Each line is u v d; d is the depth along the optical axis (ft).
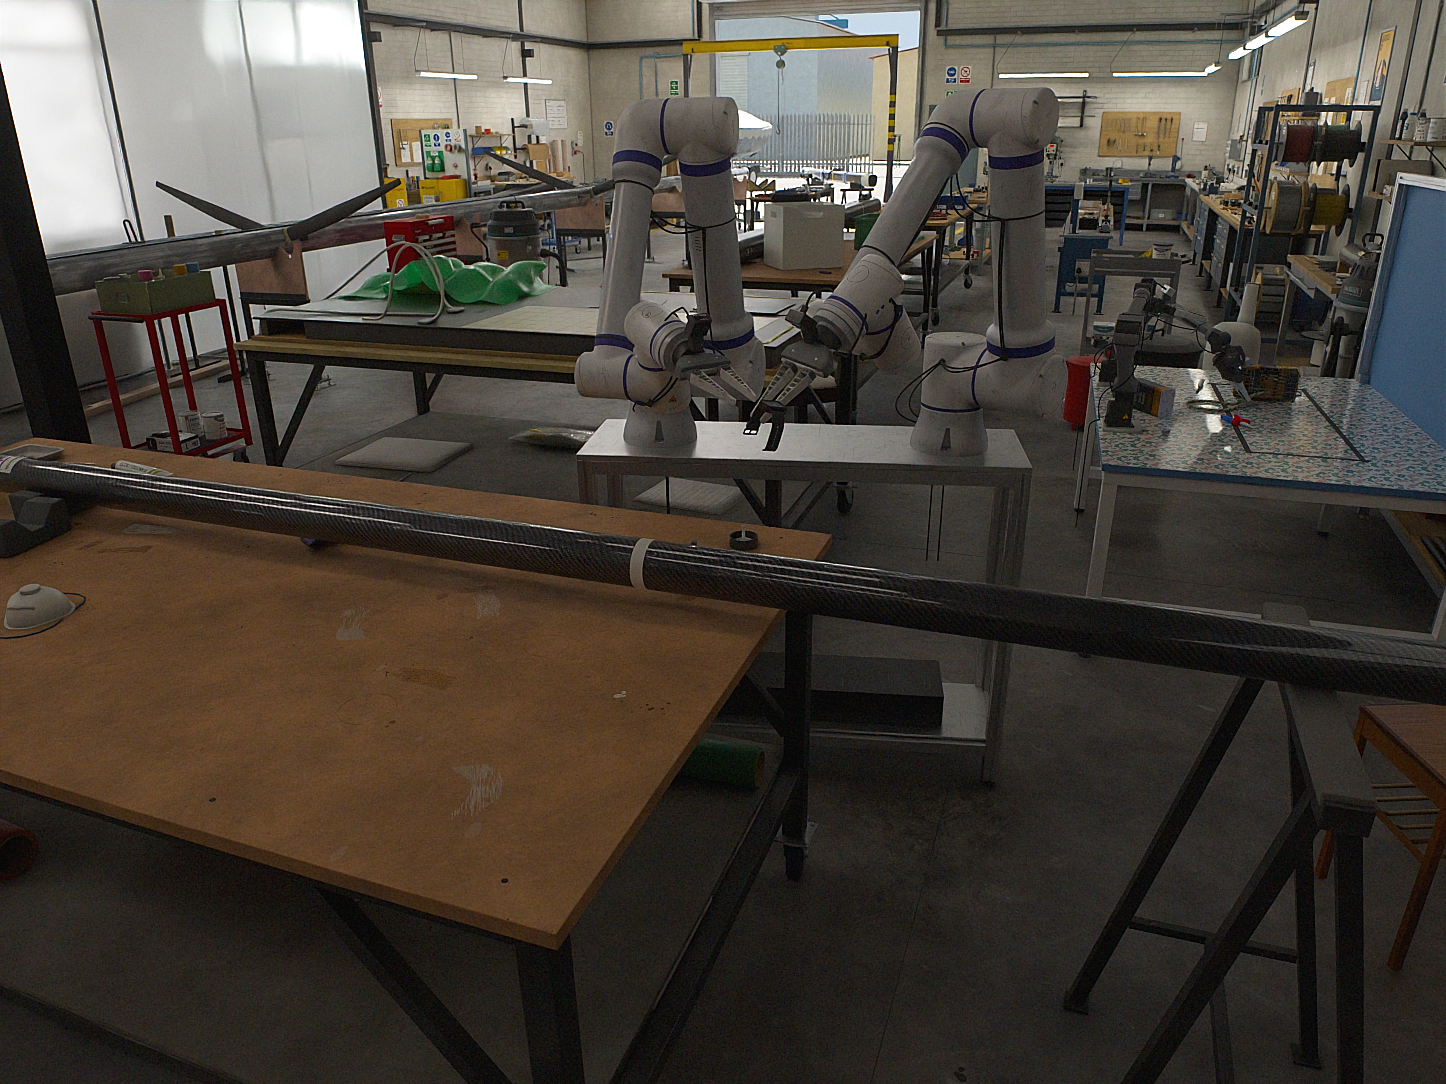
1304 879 5.931
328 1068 5.051
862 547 14.493
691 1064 6.501
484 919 3.661
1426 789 6.713
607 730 4.767
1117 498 16.261
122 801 4.270
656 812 6.982
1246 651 4.720
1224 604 12.639
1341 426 11.758
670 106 7.072
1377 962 7.157
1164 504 15.985
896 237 6.829
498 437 16.187
